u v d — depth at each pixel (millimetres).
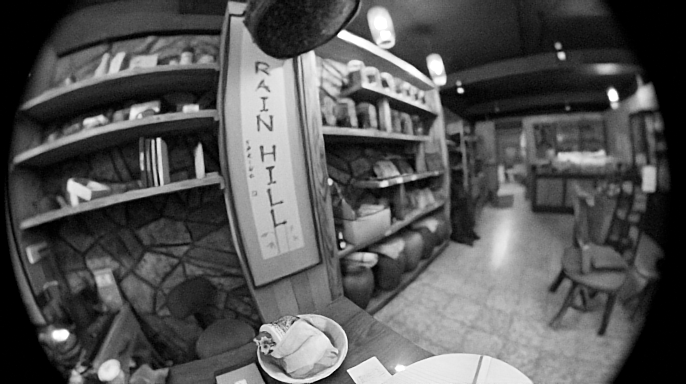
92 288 383
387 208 1413
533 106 2623
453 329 1020
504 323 863
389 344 418
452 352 826
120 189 574
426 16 1158
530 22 728
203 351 571
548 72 1195
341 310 603
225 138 701
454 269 1802
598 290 309
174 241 780
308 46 778
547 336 537
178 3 523
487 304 1129
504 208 3420
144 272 647
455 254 2119
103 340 220
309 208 997
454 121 3455
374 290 1507
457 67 2106
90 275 390
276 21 485
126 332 393
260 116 804
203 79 715
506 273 1408
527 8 584
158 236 723
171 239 769
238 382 282
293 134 920
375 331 479
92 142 360
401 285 1623
